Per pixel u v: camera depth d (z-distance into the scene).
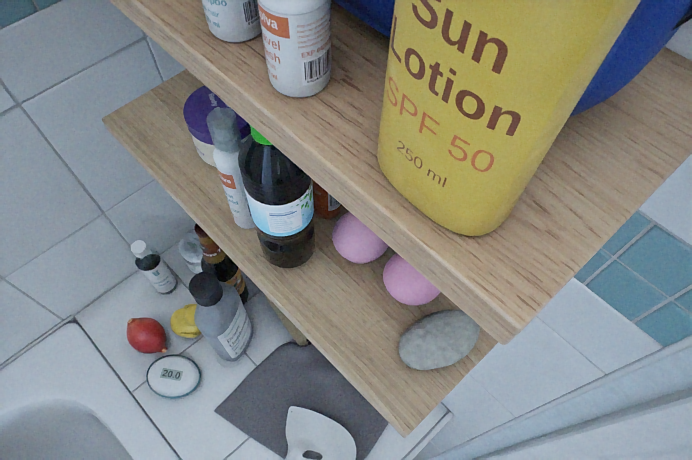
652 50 0.174
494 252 0.194
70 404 0.922
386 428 0.883
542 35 0.113
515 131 0.140
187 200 0.570
